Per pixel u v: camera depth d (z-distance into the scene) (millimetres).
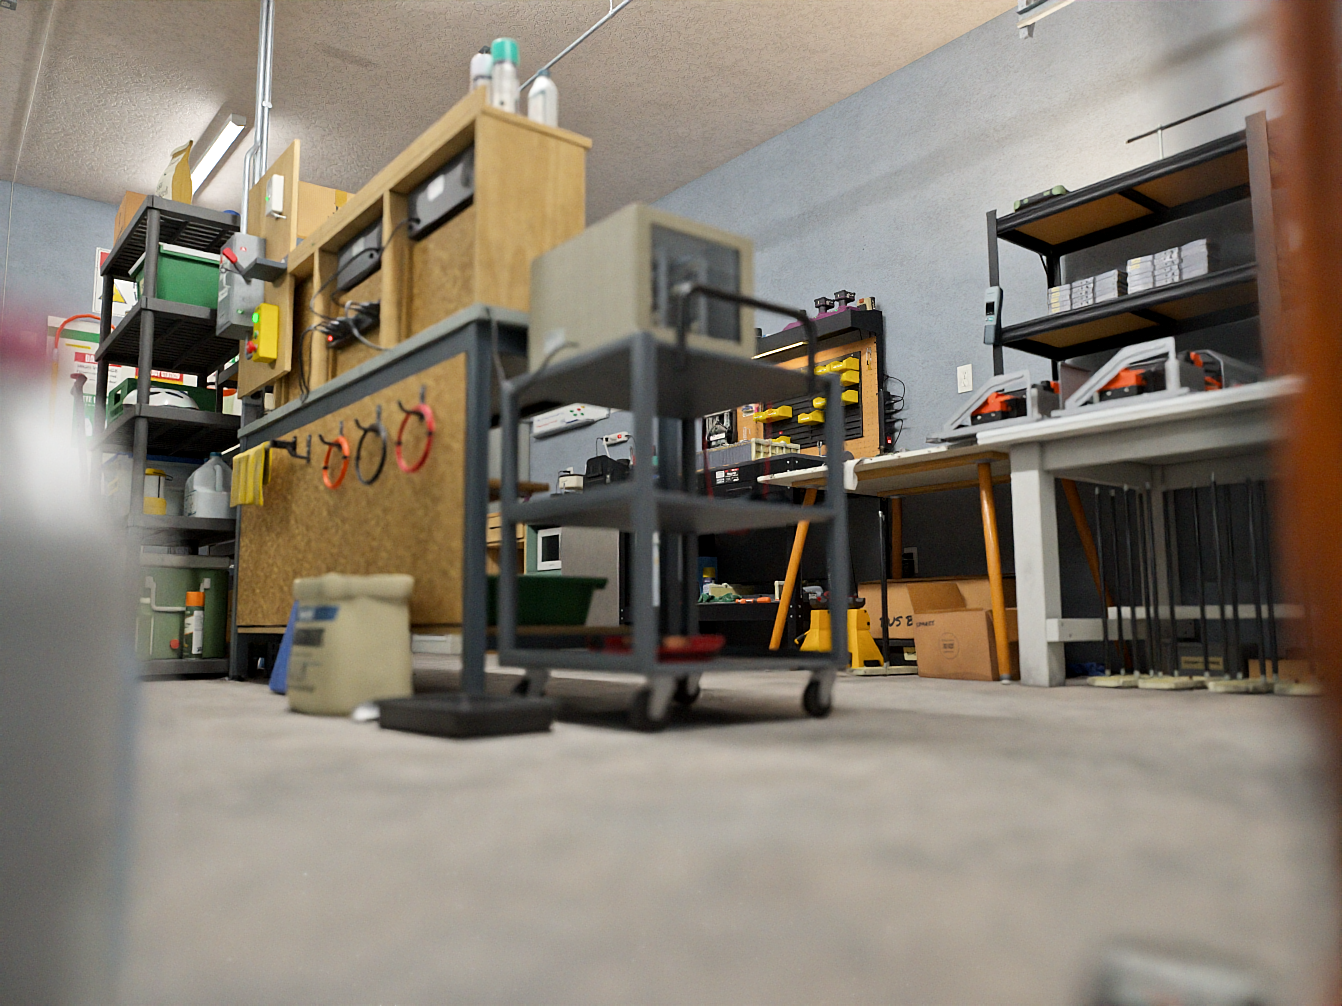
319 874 766
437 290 2507
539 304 2126
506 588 2085
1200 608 2867
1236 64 3496
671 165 5669
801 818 976
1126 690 2778
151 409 3499
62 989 262
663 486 2506
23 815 259
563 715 2095
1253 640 3322
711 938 605
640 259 1868
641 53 4555
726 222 5596
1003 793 1114
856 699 2496
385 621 2130
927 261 4484
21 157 5535
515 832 917
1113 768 1300
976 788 1148
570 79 4769
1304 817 970
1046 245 3894
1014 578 3796
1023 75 4164
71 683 270
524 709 1705
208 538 4226
